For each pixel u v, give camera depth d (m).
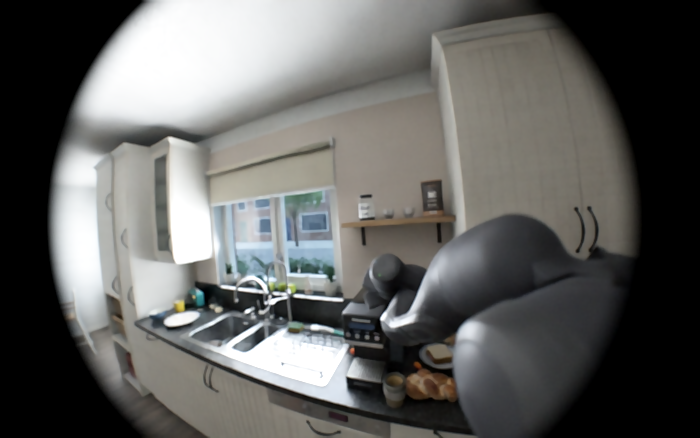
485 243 0.175
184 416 1.229
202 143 1.877
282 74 1.125
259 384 0.871
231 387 0.980
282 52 0.954
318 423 0.785
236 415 0.986
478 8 0.712
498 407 0.080
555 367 0.070
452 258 0.220
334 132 1.364
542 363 0.073
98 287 2.825
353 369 0.861
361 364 0.936
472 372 0.100
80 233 2.648
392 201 1.240
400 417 0.637
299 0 0.682
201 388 1.096
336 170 1.365
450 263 0.222
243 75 1.085
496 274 0.161
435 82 1.058
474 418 0.093
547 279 0.132
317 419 0.789
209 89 1.154
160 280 1.646
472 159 0.758
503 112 0.705
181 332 1.279
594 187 0.597
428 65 1.110
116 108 1.111
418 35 0.888
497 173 0.725
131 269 1.433
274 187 1.532
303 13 0.744
